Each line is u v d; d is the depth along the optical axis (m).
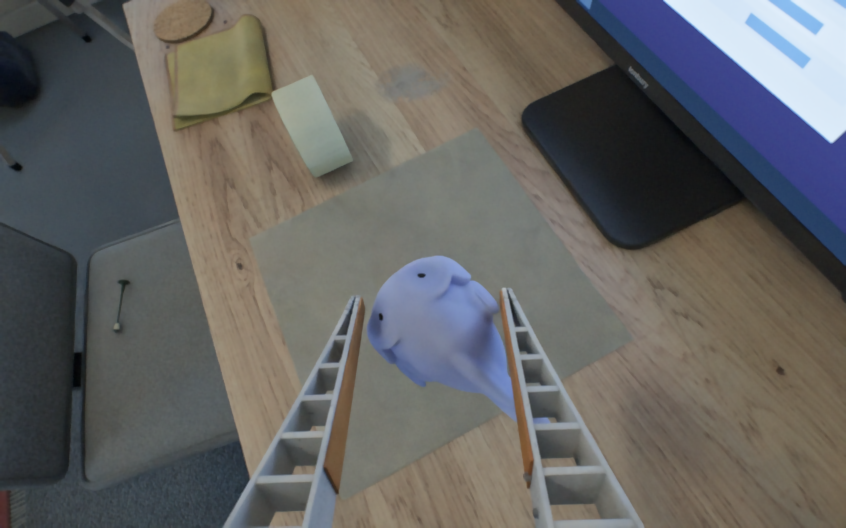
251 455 0.422
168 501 1.107
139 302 0.816
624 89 0.536
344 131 0.580
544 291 0.453
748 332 0.412
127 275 0.850
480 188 0.516
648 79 0.395
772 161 0.317
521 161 0.525
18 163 1.665
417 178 0.533
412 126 0.569
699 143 0.371
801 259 0.435
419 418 0.416
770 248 0.443
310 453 0.146
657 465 0.377
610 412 0.399
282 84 0.633
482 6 0.649
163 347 0.776
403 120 0.575
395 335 0.185
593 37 0.439
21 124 1.786
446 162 0.537
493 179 0.519
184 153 0.600
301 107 0.467
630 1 0.377
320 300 0.481
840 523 0.345
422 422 0.414
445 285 0.185
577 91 0.544
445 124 0.564
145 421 0.723
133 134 1.679
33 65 1.943
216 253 0.525
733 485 0.364
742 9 0.293
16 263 0.737
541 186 0.507
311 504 0.122
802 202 0.308
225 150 0.593
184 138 0.612
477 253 0.481
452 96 0.582
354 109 0.595
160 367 0.760
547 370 0.156
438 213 0.508
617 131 0.512
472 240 0.488
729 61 0.316
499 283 0.463
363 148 0.564
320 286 0.488
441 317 0.180
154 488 1.125
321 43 0.660
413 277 0.190
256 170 0.571
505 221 0.493
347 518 0.389
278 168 0.568
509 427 0.404
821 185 0.292
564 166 0.501
